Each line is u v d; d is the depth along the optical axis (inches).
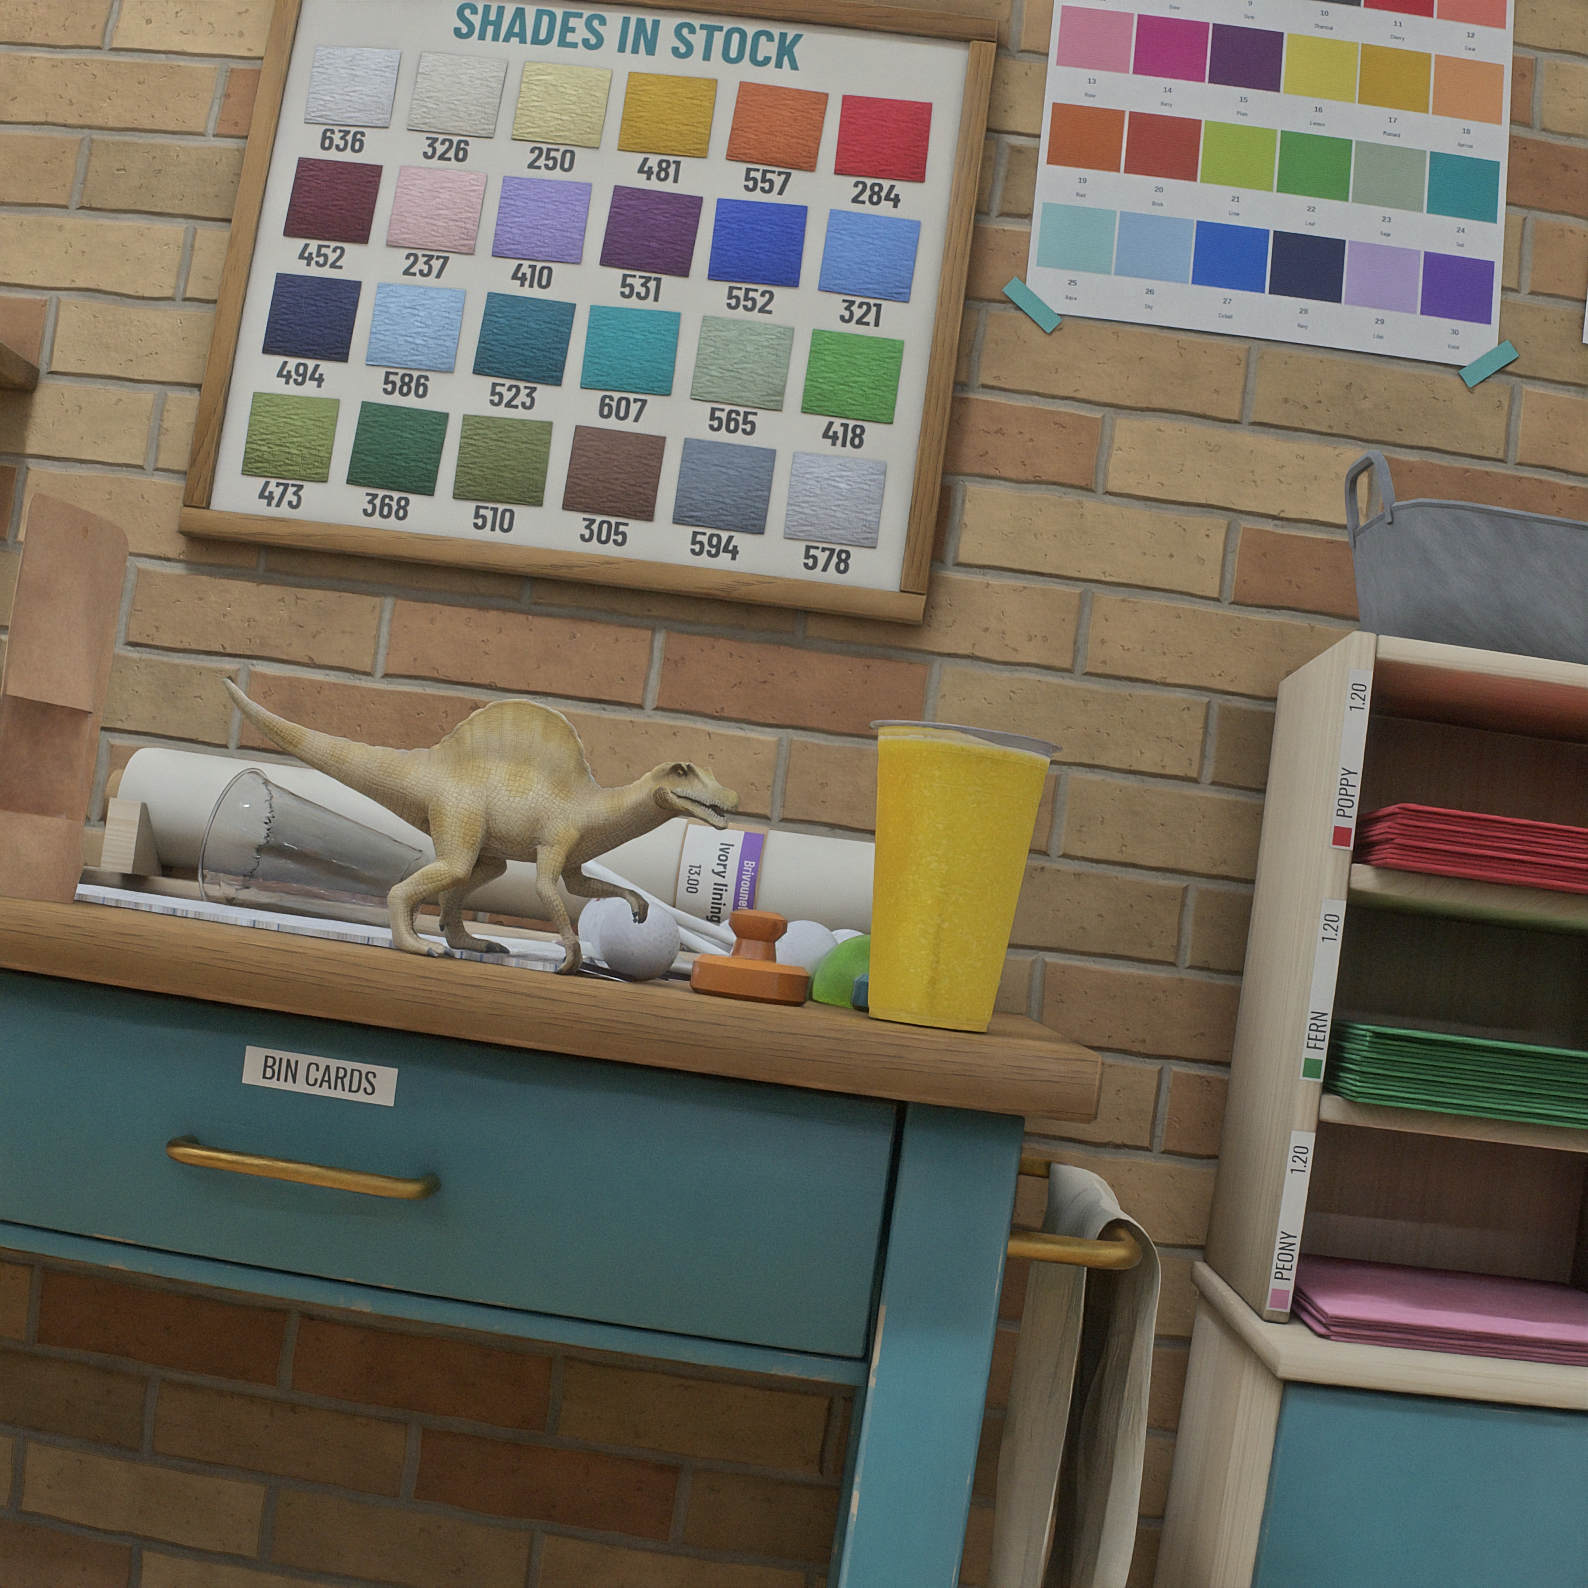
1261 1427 51.72
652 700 66.73
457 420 66.94
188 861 60.74
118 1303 66.45
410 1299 42.66
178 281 68.09
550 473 66.73
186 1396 66.20
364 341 67.20
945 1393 41.75
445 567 67.22
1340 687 55.26
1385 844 53.53
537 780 45.69
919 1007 42.96
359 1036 42.82
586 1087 42.58
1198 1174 65.30
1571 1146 53.63
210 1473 66.05
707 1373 65.59
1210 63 66.99
